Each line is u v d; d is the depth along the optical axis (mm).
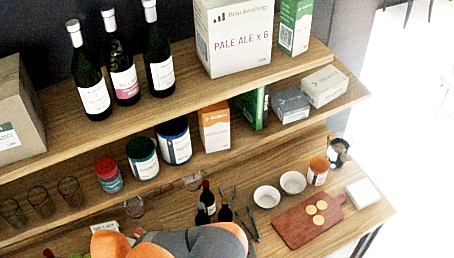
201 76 1176
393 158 3041
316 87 1440
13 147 930
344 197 1743
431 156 3040
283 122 1412
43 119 1066
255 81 1162
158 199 1774
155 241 1082
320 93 1418
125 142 1375
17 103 851
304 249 1596
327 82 1458
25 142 937
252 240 1632
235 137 1385
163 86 1083
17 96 838
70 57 1143
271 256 1580
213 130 1264
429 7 4214
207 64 1156
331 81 1461
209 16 1009
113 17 914
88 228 1667
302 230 1640
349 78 1586
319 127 2050
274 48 1263
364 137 3196
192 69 1199
